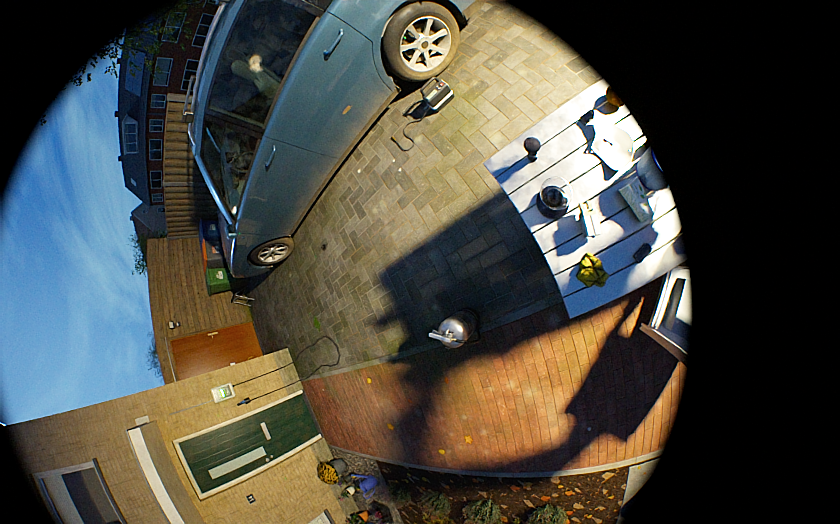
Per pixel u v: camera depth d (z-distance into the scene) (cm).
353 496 309.4
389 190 156.0
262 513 226.8
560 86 38.0
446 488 158.5
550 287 85.2
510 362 110.4
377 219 172.2
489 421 124.3
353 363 235.9
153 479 128.1
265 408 310.9
